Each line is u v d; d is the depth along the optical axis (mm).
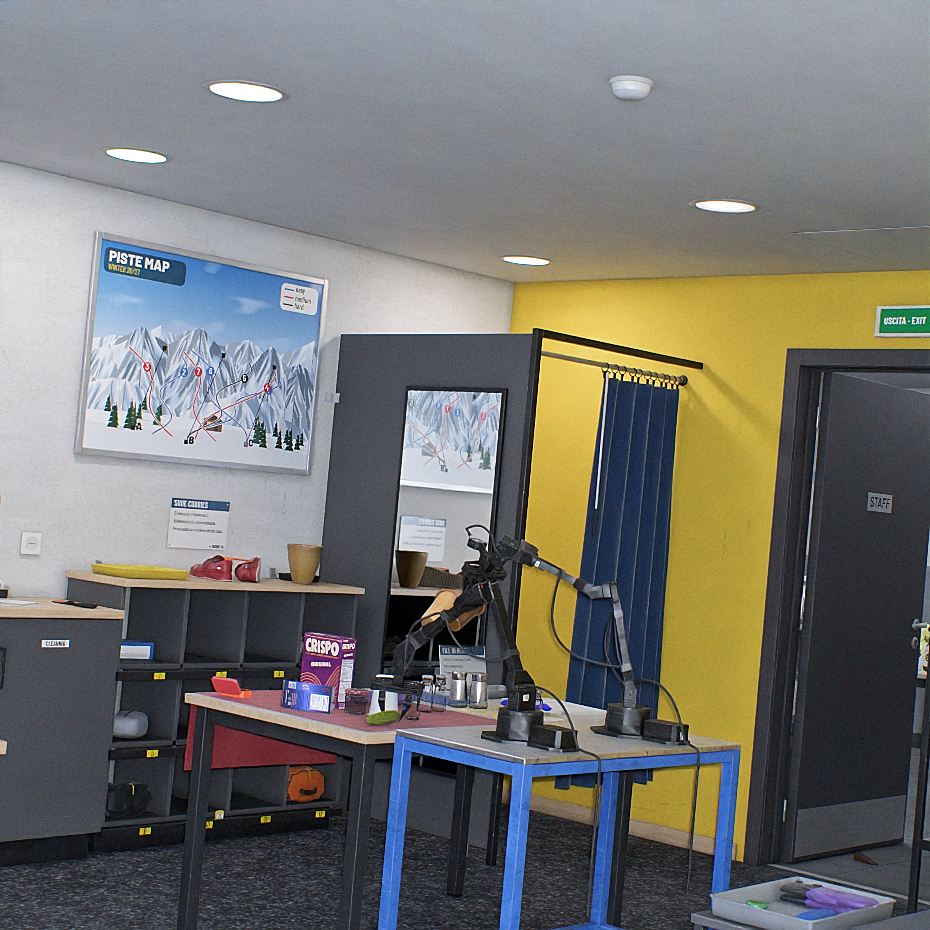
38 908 5377
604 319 7874
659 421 7363
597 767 4515
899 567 7748
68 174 6345
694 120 4618
